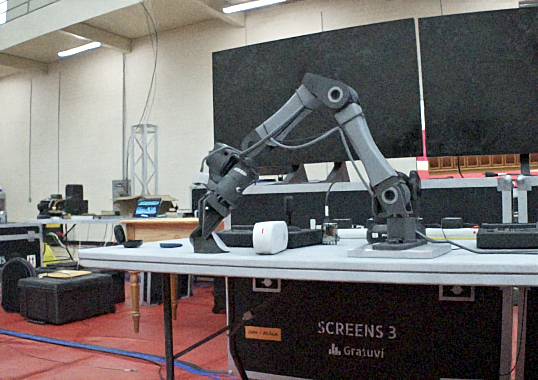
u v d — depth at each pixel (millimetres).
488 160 4467
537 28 1802
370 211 1905
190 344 3256
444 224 1602
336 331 1967
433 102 2000
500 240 1193
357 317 1930
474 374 1728
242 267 1203
